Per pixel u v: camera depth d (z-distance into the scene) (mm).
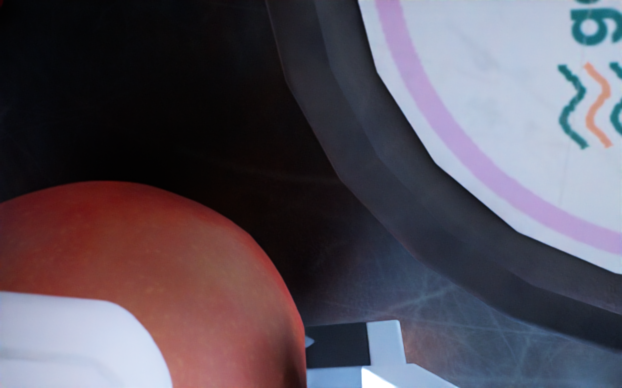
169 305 227
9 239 233
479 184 199
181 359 225
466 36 191
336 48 193
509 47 191
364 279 286
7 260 229
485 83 194
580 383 290
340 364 227
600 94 193
